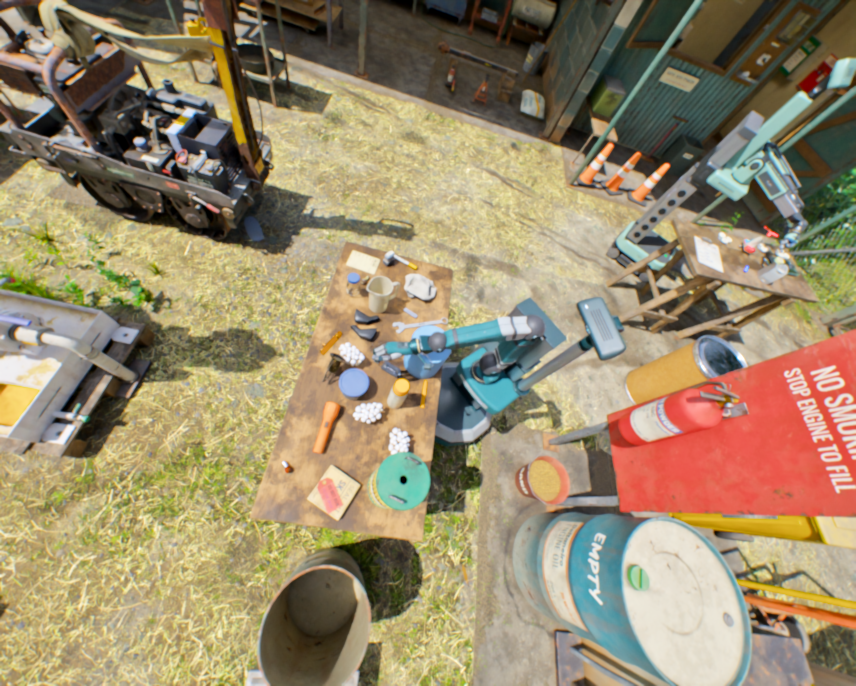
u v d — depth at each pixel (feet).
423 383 4.576
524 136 13.768
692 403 3.829
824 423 3.098
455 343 3.684
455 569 6.053
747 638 3.944
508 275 9.842
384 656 5.269
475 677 5.406
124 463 5.625
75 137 6.698
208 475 5.826
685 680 3.633
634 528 4.243
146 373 6.326
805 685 4.619
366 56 13.732
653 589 3.993
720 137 18.325
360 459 3.935
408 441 3.923
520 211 11.400
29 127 6.265
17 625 4.530
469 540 6.328
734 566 7.320
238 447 6.116
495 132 13.371
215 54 5.336
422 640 5.476
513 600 6.030
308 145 10.384
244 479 5.925
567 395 8.376
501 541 6.437
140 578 5.027
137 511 5.377
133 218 7.738
